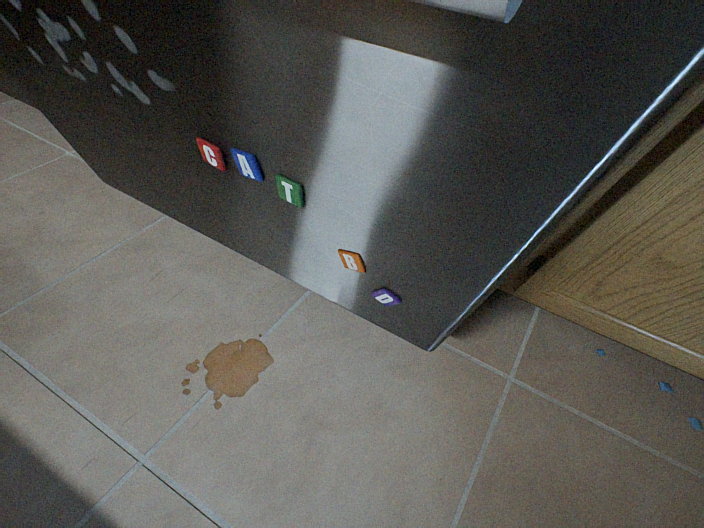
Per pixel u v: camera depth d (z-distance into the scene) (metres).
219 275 0.744
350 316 0.702
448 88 0.200
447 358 0.658
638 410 0.620
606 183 0.395
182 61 0.303
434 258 0.342
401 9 0.179
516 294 0.645
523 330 0.712
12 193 0.860
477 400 0.610
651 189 0.356
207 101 0.330
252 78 0.275
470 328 0.705
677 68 0.143
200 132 0.383
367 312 0.561
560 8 0.147
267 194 0.417
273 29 0.229
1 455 0.504
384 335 0.680
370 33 0.198
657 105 0.157
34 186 0.882
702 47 0.135
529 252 0.276
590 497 0.526
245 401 0.579
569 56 0.159
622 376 0.661
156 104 0.384
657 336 0.525
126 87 0.388
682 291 0.443
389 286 0.444
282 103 0.280
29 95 0.573
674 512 0.521
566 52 0.158
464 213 0.272
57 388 0.571
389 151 0.261
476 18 0.166
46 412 0.545
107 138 0.544
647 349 0.551
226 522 0.474
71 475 0.495
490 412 0.598
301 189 0.362
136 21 0.292
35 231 0.785
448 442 0.561
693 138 0.305
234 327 0.666
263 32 0.235
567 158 0.196
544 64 0.166
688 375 0.673
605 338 0.714
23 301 0.670
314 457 0.533
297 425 0.561
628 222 0.398
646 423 0.606
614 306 0.525
